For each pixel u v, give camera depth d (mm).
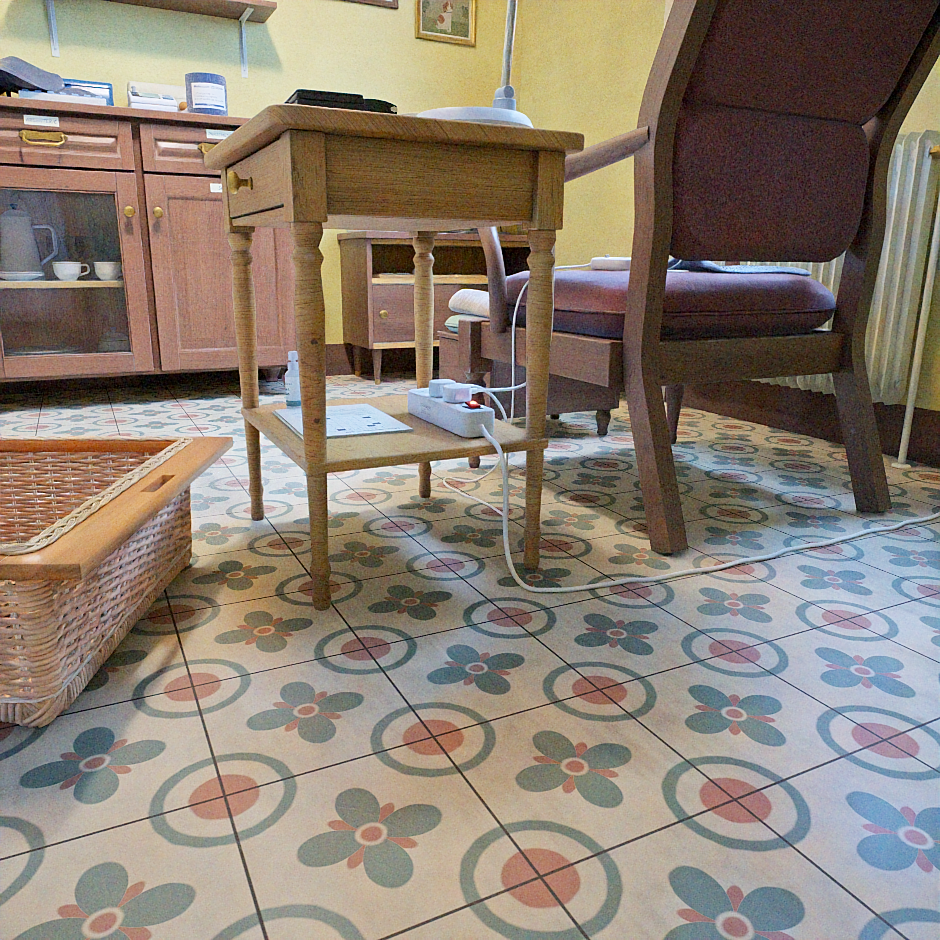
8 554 702
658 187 1171
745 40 1132
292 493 1555
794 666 902
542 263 1056
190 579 1131
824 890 578
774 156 1261
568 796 678
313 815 652
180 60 2657
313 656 914
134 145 2290
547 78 3054
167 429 2131
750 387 2291
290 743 749
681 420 2321
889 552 1265
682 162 1186
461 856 608
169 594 1080
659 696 837
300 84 2847
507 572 1168
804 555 1248
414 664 898
